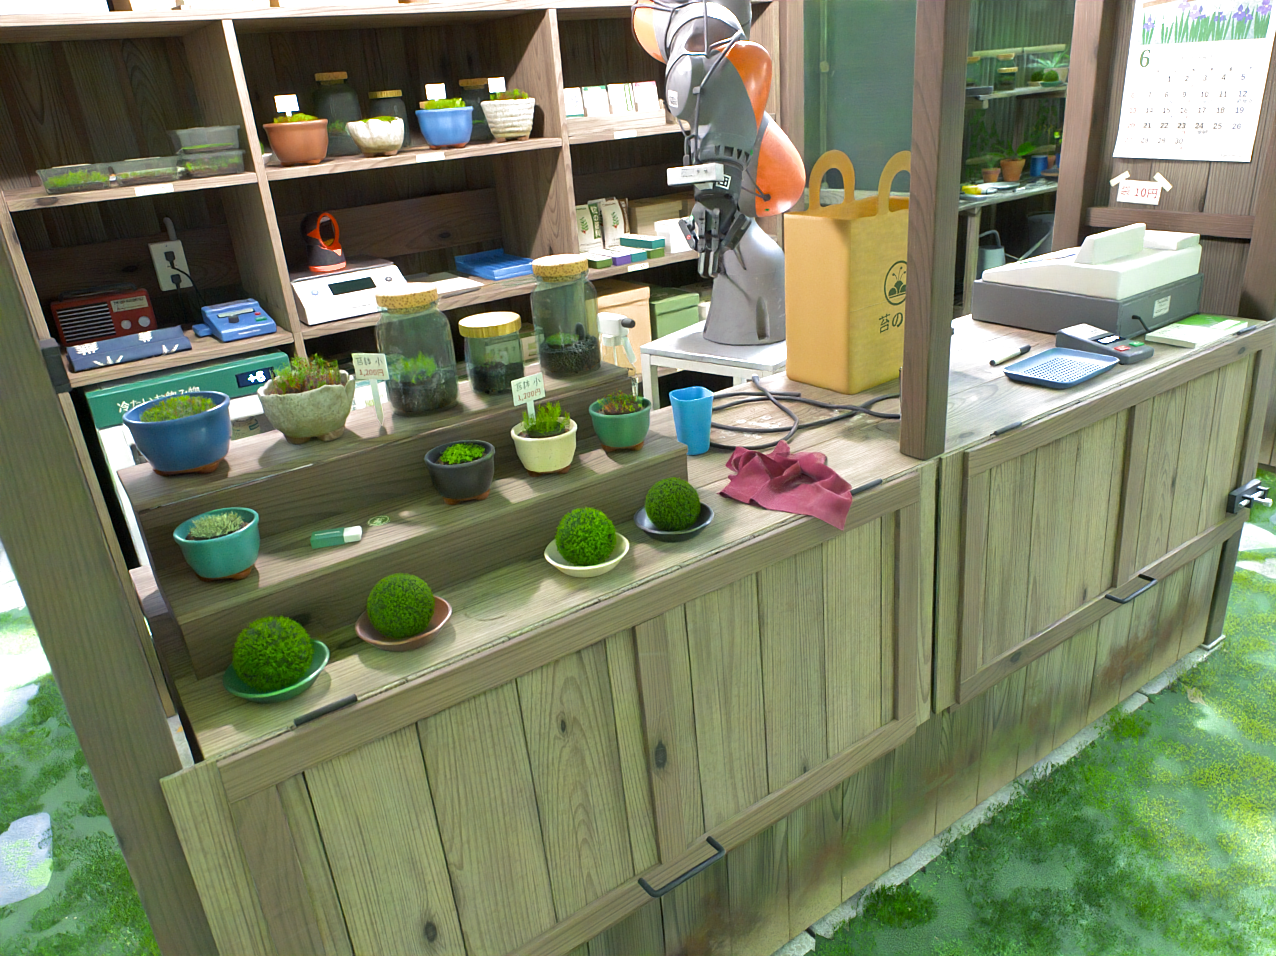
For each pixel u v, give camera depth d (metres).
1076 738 2.062
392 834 1.037
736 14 1.774
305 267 2.527
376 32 2.657
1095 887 1.692
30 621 2.898
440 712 1.032
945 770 1.744
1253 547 2.759
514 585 1.171
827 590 1.361
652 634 1.169
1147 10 2.065
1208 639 2.312
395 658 1.039
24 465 0.745
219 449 1.131
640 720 1.211
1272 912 1.618
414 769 1.032
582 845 1.209
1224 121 2.003
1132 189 2.201
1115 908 1.649
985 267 4.636
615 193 3.219
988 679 1.661
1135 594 1.824
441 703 1.016
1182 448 1.888
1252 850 1.740
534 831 1.155
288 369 1.183
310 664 1.030
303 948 0.995
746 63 1.468
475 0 2.502
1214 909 1.632
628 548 1.192
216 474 1.131
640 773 1.236
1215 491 2.027
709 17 1.586
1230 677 2.214
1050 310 1.988
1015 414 1.587
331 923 1.021
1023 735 1.886
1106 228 2.280
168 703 2.379
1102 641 1.973
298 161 2.241
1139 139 2.156
